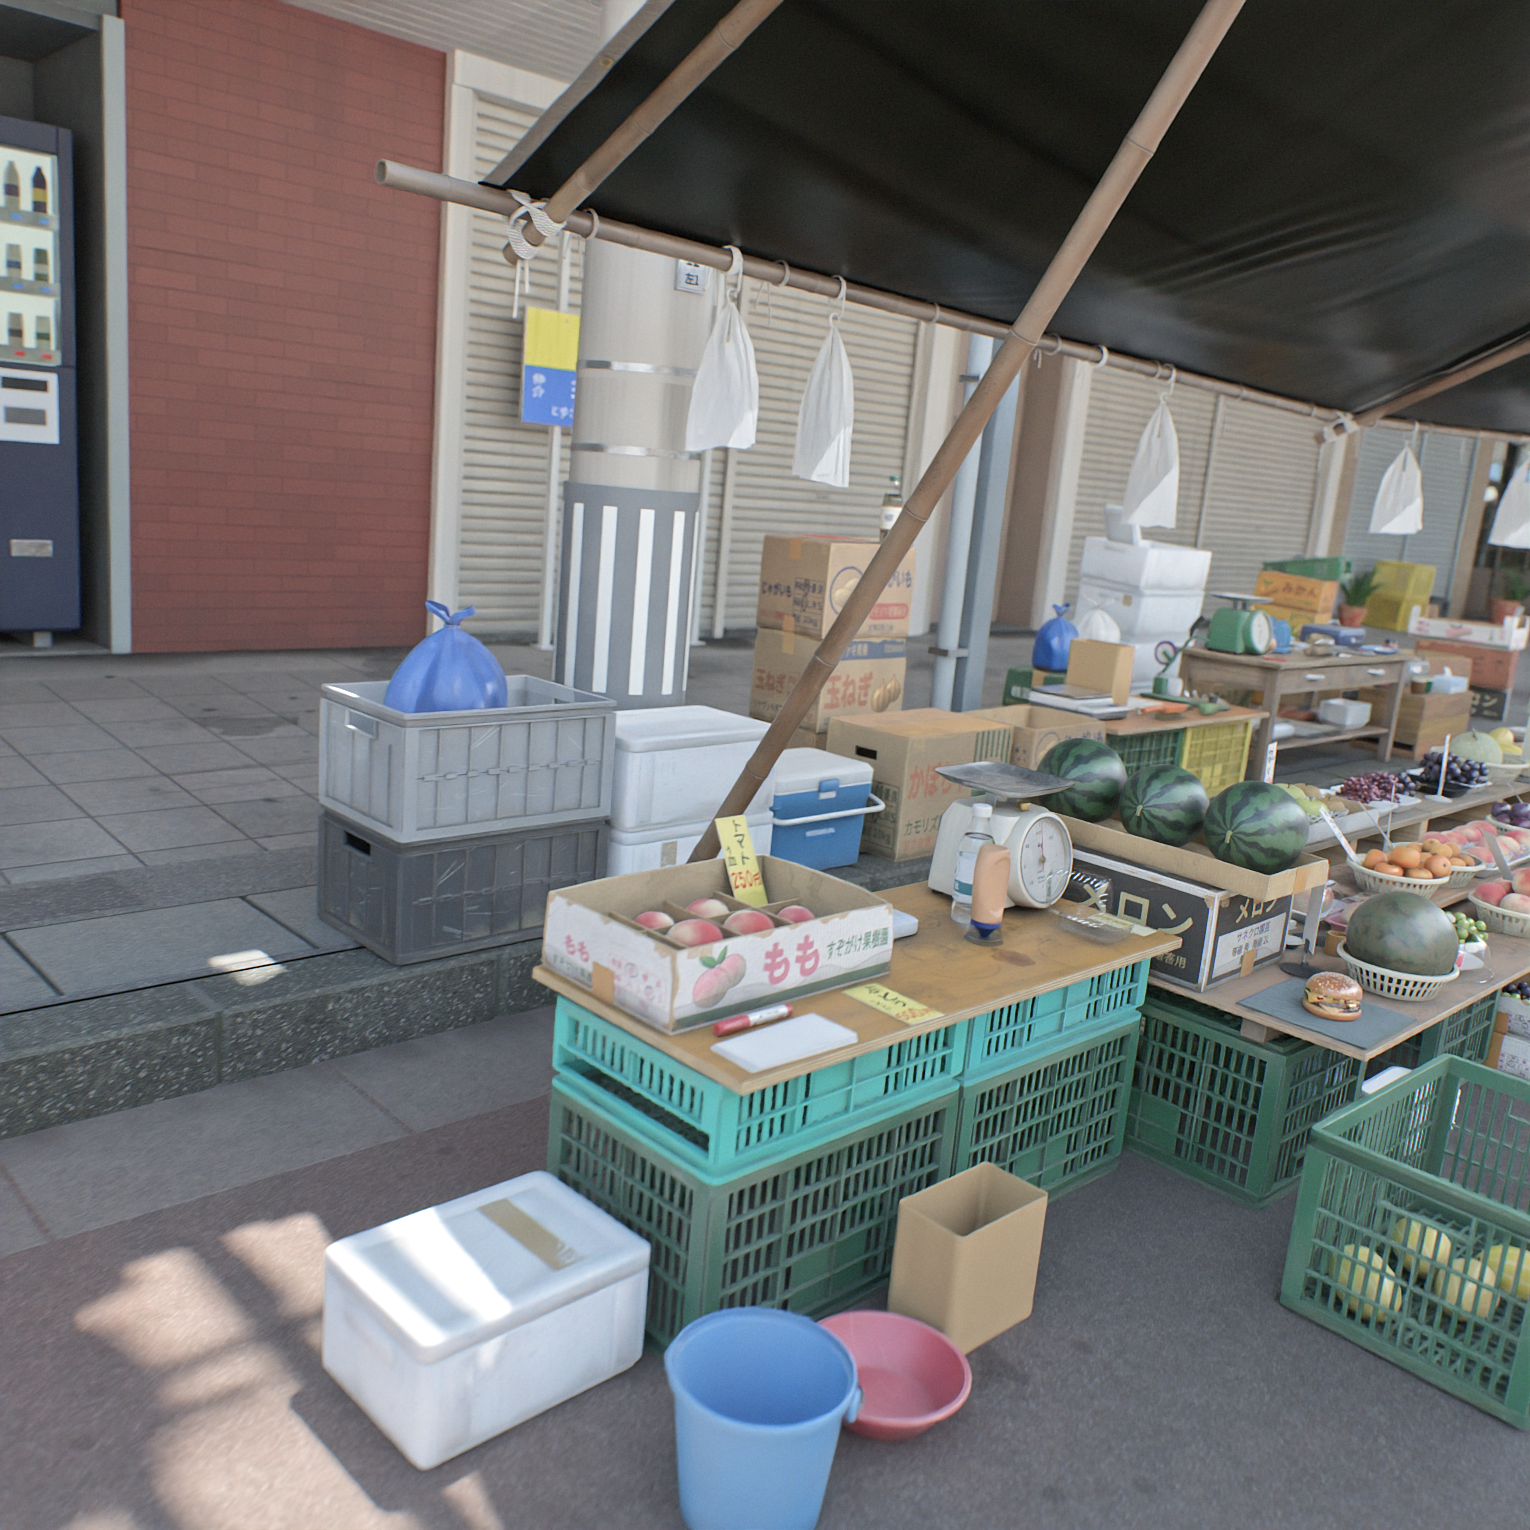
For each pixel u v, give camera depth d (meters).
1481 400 5.652
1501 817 3.649
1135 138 1.880
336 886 2.966
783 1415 1.692
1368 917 2.512
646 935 2.003
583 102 2.577
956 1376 1.815
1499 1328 1.889
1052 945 2.306
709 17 2.432
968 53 2.617
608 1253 1.799
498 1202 1.902
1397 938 2.464
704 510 7.097
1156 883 2.488
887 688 4.377
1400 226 3.617
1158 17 2.615
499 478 6.412
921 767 3.884
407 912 2.771
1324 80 2.889
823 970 1.988
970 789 4.074
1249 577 11.584
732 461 7.322
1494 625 8.120
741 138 2.748
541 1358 1.717
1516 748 4.322
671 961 1.793
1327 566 7.591
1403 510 6.046
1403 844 3.284
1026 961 2.215
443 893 2.830
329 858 2.979
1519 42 2.911
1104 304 3.709
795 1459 1.511
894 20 2.504
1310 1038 2.288
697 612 7.212
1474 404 5.724
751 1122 1.787
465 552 6.370
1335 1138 2.037
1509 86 3.063
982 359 4.428
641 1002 1.843
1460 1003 2.505
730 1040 1.793
